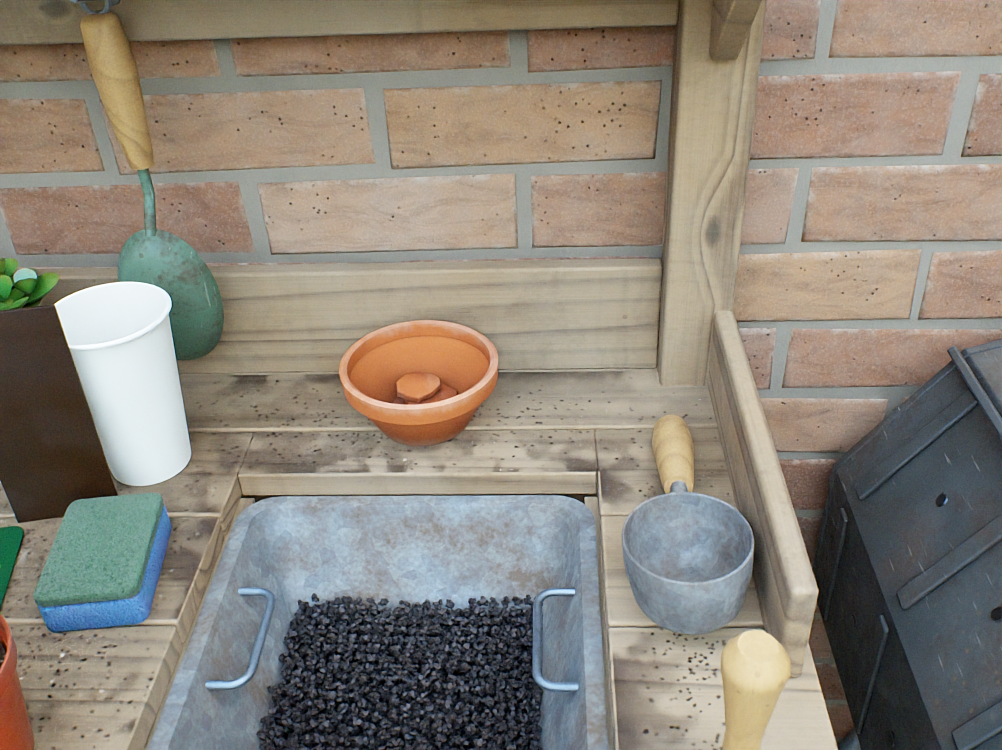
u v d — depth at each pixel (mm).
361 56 735
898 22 707
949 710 655
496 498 741
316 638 720
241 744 640
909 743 704
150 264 741
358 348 786
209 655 636
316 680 696
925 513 761
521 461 747
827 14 708
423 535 743
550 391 821
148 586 633
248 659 676
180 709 594
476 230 812
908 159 767
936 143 757
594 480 736
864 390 894
